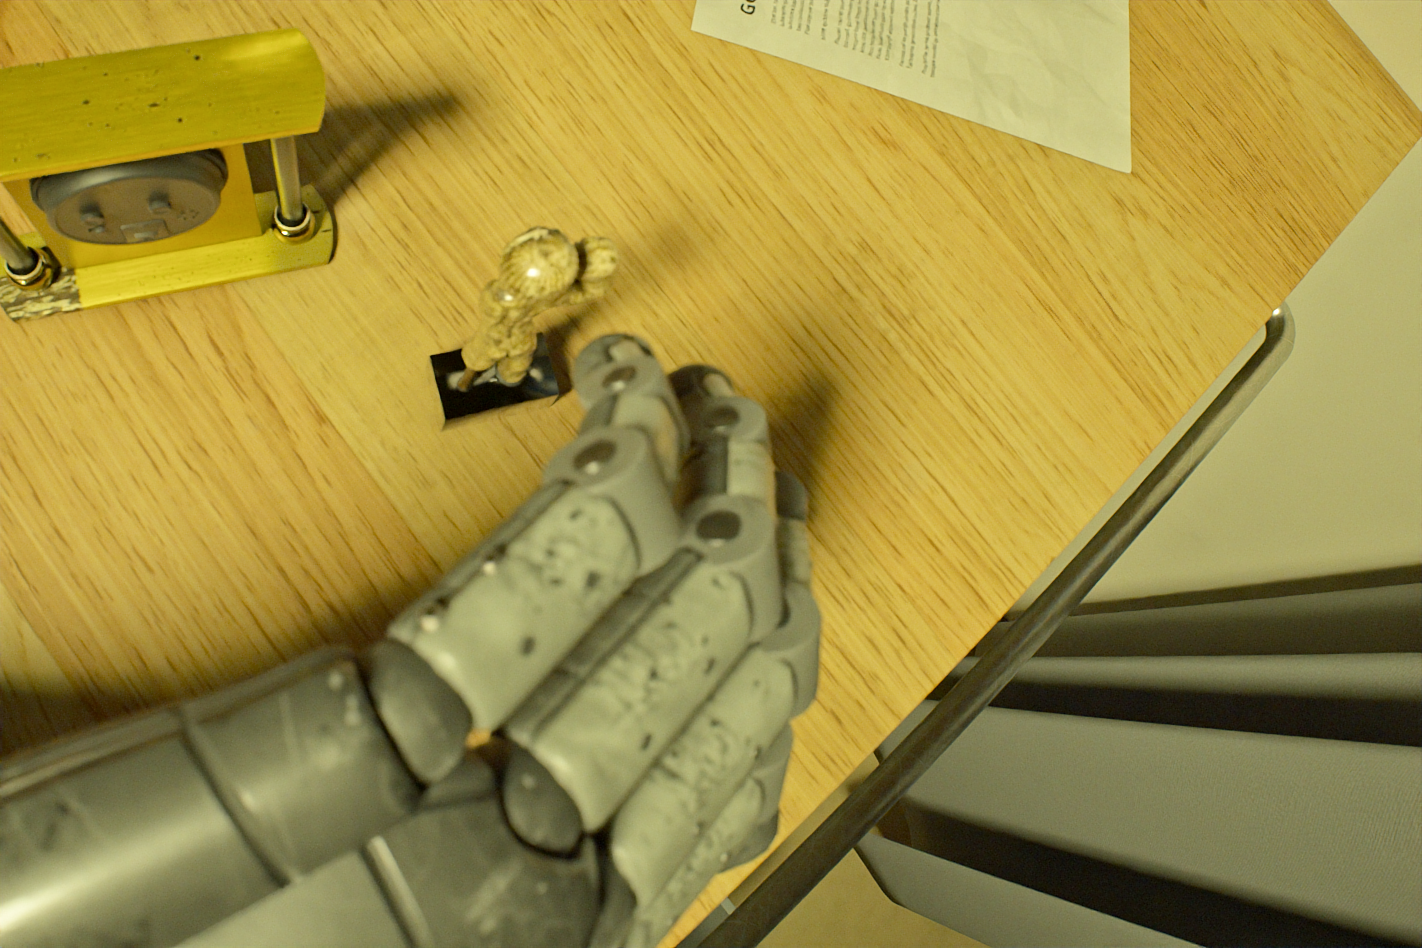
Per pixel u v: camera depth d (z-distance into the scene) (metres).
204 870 0.090
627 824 0.125
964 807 0.925
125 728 0.098
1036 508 0.388
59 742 0.098
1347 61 0.517
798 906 1.106
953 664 0.360
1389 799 0.484
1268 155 0.479
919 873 0.902
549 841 0.108
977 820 0.912
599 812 0.116
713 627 0.129
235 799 0.092
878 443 0.380
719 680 0.134
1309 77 0.505
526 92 0.391
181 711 0.099
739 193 0.399
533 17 0.403
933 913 0.926
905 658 0.357
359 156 0.367
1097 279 0.429
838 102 0.425
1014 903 0.760
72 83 0.244
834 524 0.366
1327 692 0.592
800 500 0.177
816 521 0.365
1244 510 0.792
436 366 0.330
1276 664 0.631
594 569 0.116
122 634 0.301
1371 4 0.515
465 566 0.113
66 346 0.323
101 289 0.327
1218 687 0.676
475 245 0.367
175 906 0.090
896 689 0.352
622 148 0.393
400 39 0.386
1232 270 0.450
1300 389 0.687
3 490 0.305
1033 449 0.395
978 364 0.401
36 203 0.272
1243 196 0.466
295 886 0.096
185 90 0.250
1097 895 0.766
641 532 0.123
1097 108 0.459
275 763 0.093
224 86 0.253
